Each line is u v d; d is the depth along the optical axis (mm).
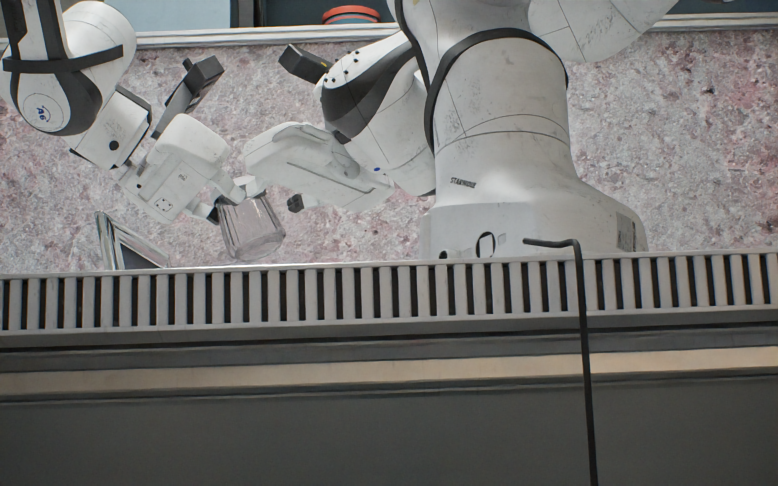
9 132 2659
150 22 2847
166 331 1205
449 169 1426
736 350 1238
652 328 1244
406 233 2604
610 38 1843
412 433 1587
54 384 1233
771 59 2691
